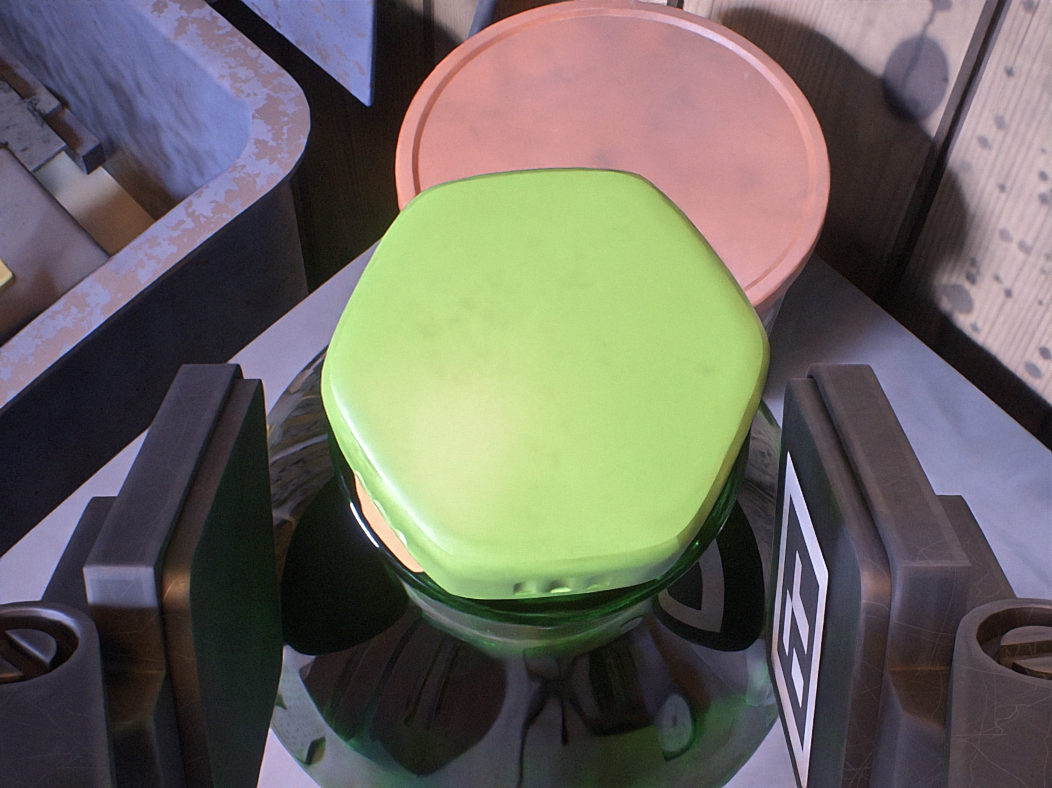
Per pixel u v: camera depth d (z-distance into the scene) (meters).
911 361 0.609
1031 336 0.617
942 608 0.112
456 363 0.096
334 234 1.072
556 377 0.096
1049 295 0.592
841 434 0.130
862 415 0.133
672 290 0.098
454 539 0.094
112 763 0.093
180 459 0.119
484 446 0.095
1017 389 0.648
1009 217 0.578
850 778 0.120
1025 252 0.585
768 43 0.605
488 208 0.097
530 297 0.097
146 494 0.113
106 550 0.105
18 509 0.630
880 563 0.114
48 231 0.686
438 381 0.095
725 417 0.098
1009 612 0.111
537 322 0.097
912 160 0.595
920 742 0.109
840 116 0.607
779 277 0.490
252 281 0.664
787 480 0.142
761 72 0.525
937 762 0.109
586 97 0.511
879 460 0.125
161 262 0.585
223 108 0.636
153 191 0.786
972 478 0.592
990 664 0.105
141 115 0.720
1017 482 0.594
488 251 0.097
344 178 0.993
